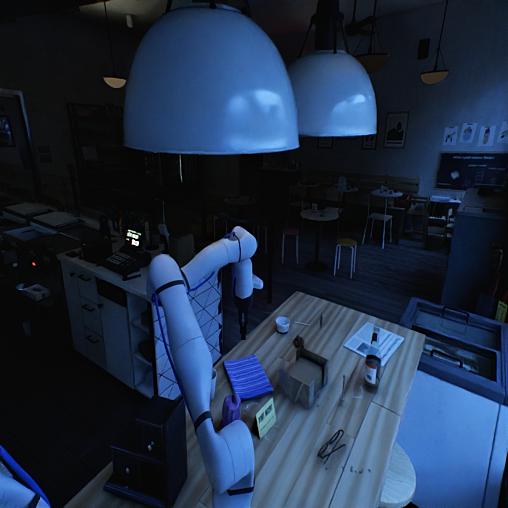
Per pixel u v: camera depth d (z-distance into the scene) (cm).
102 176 808.3
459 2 640.0
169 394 284.9
